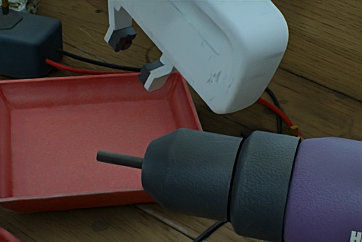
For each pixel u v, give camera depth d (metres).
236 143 0.427
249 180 0.410
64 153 0.779
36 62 0.876
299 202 0.405
